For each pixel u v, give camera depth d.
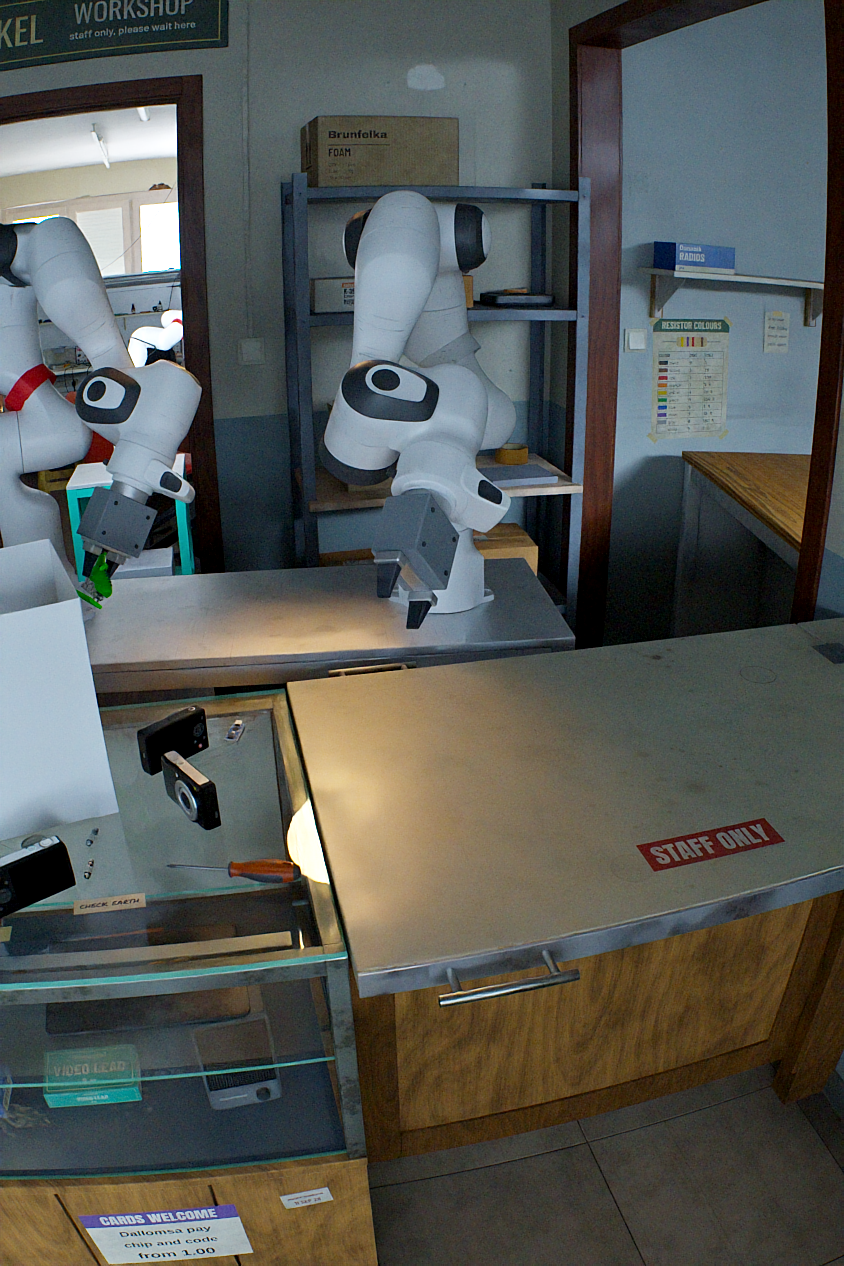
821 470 1.583
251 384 2.702
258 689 3.107
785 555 2.229
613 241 2.534
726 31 2.535
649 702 1.299
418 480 1.016
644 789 1.099
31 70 2.146
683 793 1.088
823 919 1.450
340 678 1.376
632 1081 1.511
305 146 2.295
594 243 2.525
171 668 1.452
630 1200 1.465
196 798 1.009
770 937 1.439
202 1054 1.004
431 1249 1.384
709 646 1.467
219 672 1.467
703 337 2.970
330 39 2.322
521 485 2.612
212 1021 0.970
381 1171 1.551
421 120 2.181
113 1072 1.065
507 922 0.888
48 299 1.269
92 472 3.552
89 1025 0.941
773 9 2.525
